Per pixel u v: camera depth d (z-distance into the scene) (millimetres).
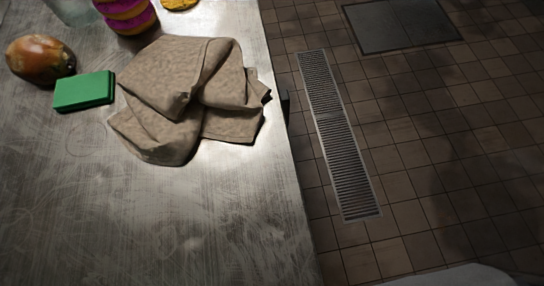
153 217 343
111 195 357
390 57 1474
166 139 349
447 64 1446
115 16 438
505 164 1186
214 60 402
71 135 398
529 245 1036
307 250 323
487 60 1455
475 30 1557
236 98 371
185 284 308
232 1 529
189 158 379
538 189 1133
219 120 401
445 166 1185
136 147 381
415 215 1092
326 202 1121
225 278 311
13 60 399
